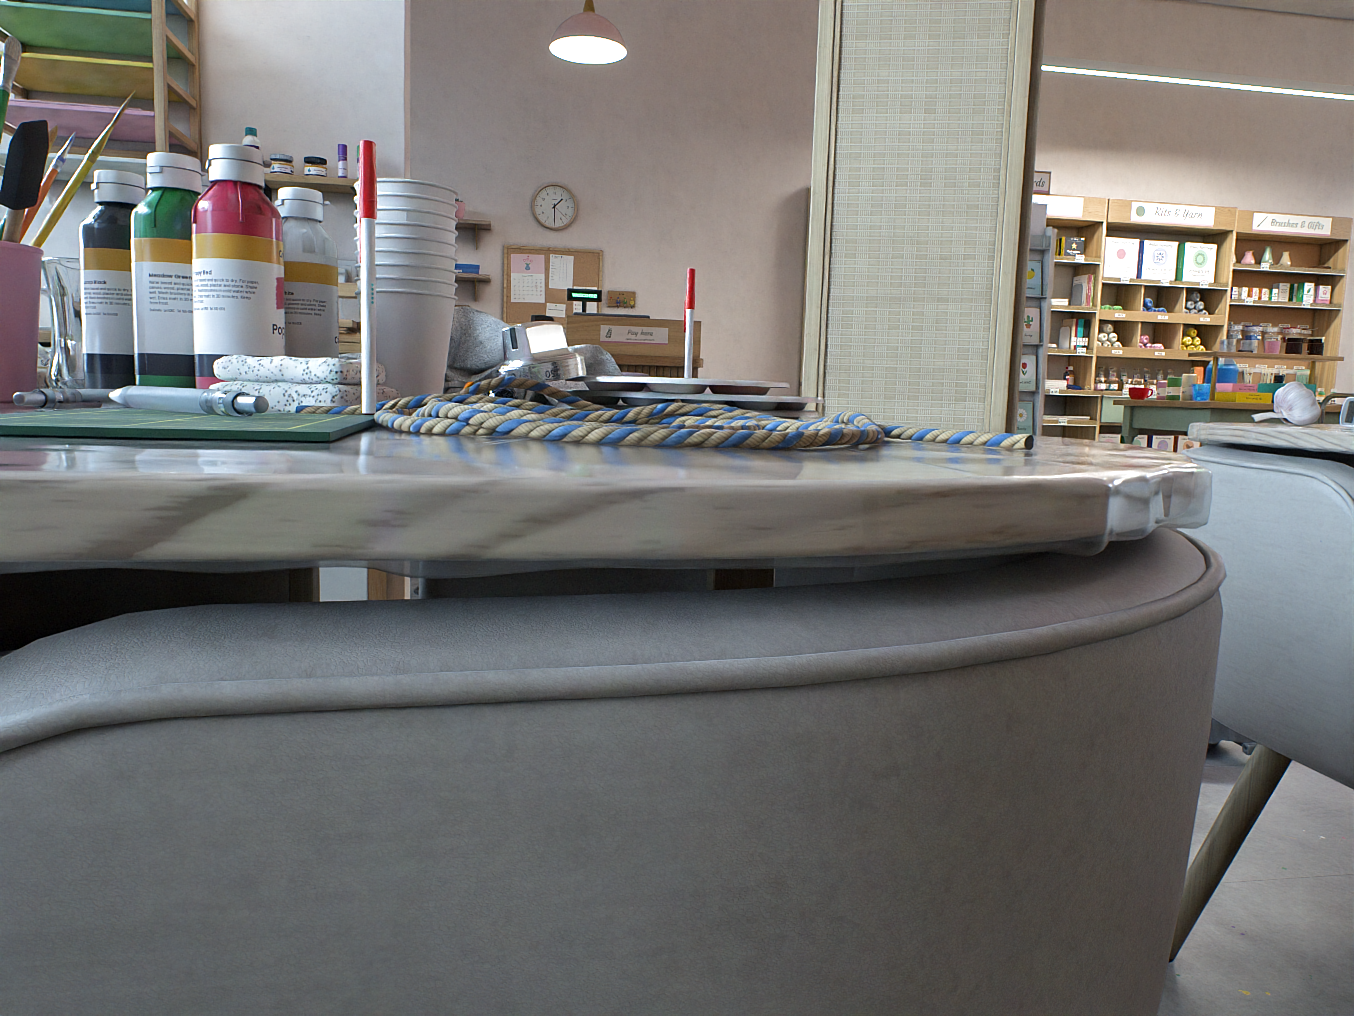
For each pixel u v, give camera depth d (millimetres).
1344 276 6949
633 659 212
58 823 186
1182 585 315
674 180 6289
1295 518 1004
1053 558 298
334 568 2385
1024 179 2069
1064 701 251
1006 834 245
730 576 763
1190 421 4876
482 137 6054
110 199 691
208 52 2592
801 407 670
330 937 198
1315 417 1211
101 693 186
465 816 200
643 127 6216
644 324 4313
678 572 1182
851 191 2096
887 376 2129
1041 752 247
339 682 194
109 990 191
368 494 207
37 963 188
